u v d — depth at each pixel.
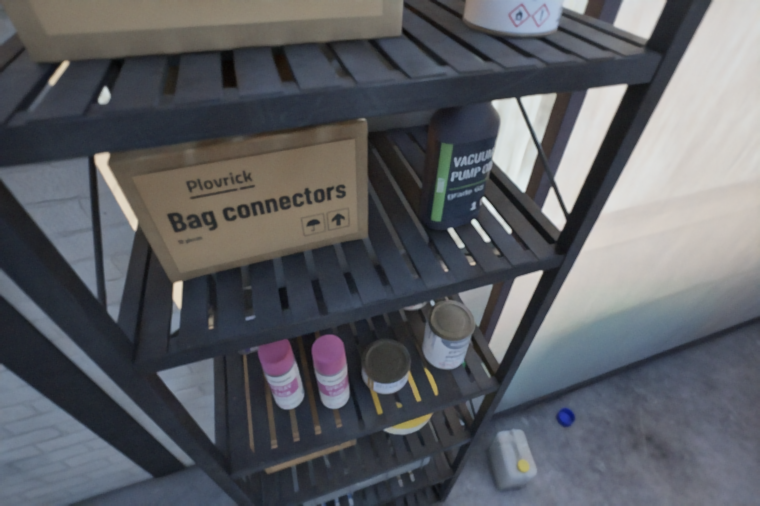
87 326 0.387
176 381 1.321
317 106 0.314
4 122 0.256
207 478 1.751
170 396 0.546
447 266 0.576
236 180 0.465
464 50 0.380
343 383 0.800
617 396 2.070
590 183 0.525
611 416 1.991
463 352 0.902
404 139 0.844
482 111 0.508
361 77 0.322
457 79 0.338
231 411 0.849
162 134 0.290
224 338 0.477
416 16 0.469
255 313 0.505
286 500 1.021
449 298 1.114
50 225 0.817
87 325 0.386
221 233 0.508
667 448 1.882
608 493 1.738
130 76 0.316
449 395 0.886
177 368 1.275
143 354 0.458
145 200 0.440
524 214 0.688
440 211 0.600
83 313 0.375
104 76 0.319
